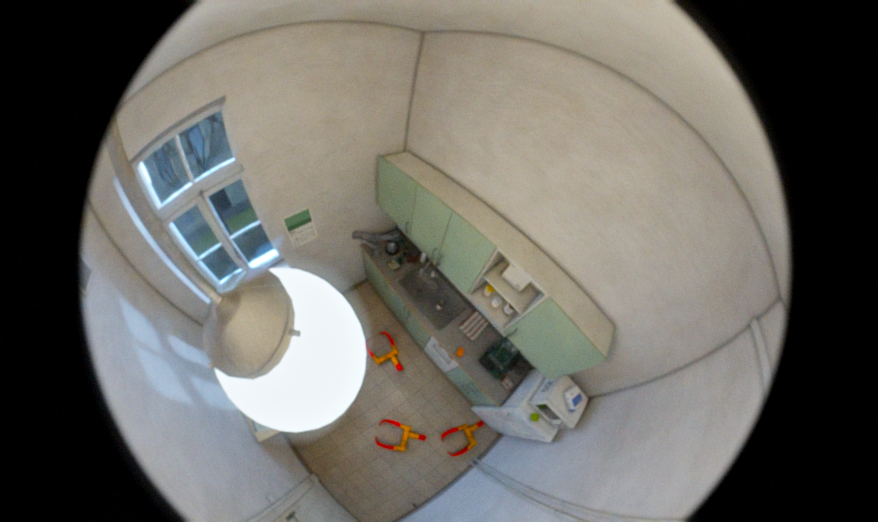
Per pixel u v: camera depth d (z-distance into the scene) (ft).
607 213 2.790
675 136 1.088
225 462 1.385
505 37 2.123
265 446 3.431
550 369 4.213
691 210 1.350
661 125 1.210
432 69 3.738
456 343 6.569
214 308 0.354
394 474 5.302
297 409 0.499
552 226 3.875
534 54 2.062
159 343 1.428
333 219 6.377
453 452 6.309
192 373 2.324
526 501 2.452
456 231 4.711
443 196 4.781
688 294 1.723
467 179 5.048
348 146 4.827
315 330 0.636
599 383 4.181
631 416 2.443
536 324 4.034
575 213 3.329
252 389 0.416
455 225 4.638
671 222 1.773
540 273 3.855
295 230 5.468
